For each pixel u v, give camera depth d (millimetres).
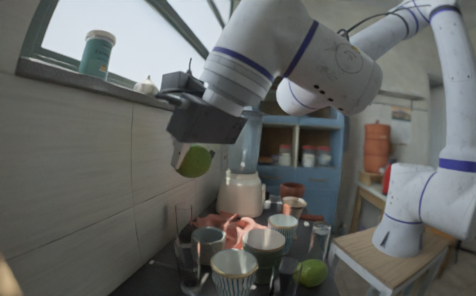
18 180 96
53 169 147
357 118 1699
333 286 271
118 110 262
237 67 206
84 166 199
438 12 237
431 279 349
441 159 300
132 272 273
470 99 213
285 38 199
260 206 636
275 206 746
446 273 753
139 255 304
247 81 214
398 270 324
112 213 248
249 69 209
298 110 368
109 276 213
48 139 140
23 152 104
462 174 225
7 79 73
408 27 340
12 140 89
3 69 64
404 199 408
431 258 316
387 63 1608
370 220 1683
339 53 195
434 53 1451
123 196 279
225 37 209
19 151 99
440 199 279
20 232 85
